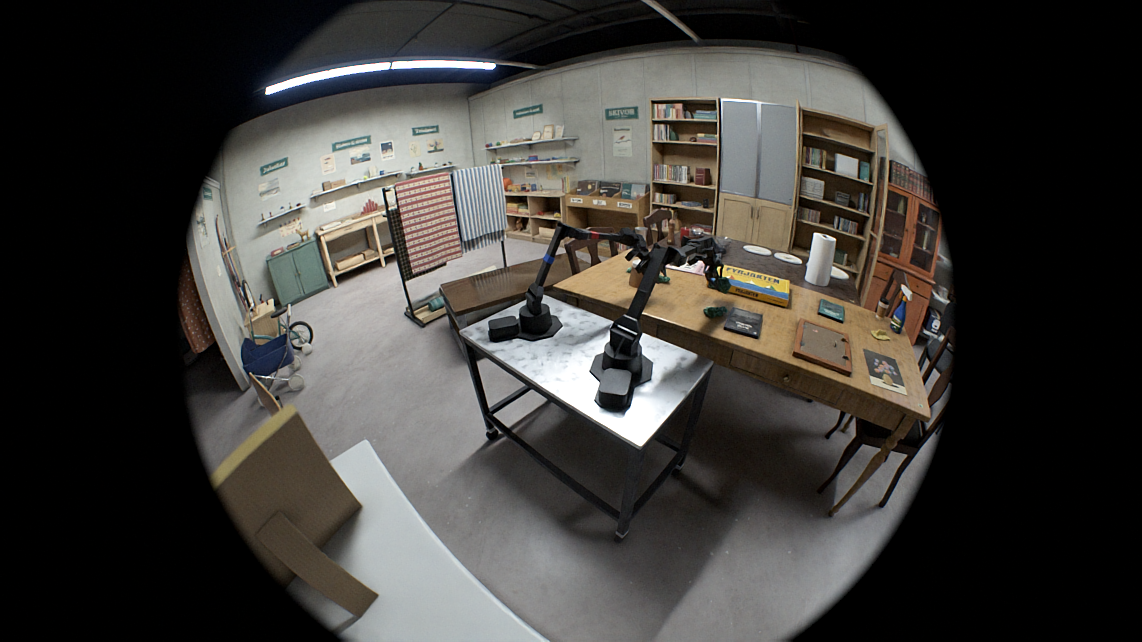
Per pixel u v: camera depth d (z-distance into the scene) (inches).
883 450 29.49
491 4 94.55
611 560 42.00
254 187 112.25
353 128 148.85
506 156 203.45
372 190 176.30
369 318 120.40
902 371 30.06
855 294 53.74
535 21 122.31
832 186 91.08
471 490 54.81
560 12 97.30
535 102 167.75
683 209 142.65
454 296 90.06
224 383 79.23
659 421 33.67
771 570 34.43
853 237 92.88
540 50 167.28
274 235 133.74
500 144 193.61
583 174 171.54
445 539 45.27
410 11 81.72
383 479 19.11
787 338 40.98
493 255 179.53
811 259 57.77
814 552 34.20
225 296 81.04
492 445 64.80
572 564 41.83
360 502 17.12
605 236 49.55
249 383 80.09
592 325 52.36
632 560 41.61
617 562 41.58
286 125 112.69
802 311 47.63
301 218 144.96
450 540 45.19
